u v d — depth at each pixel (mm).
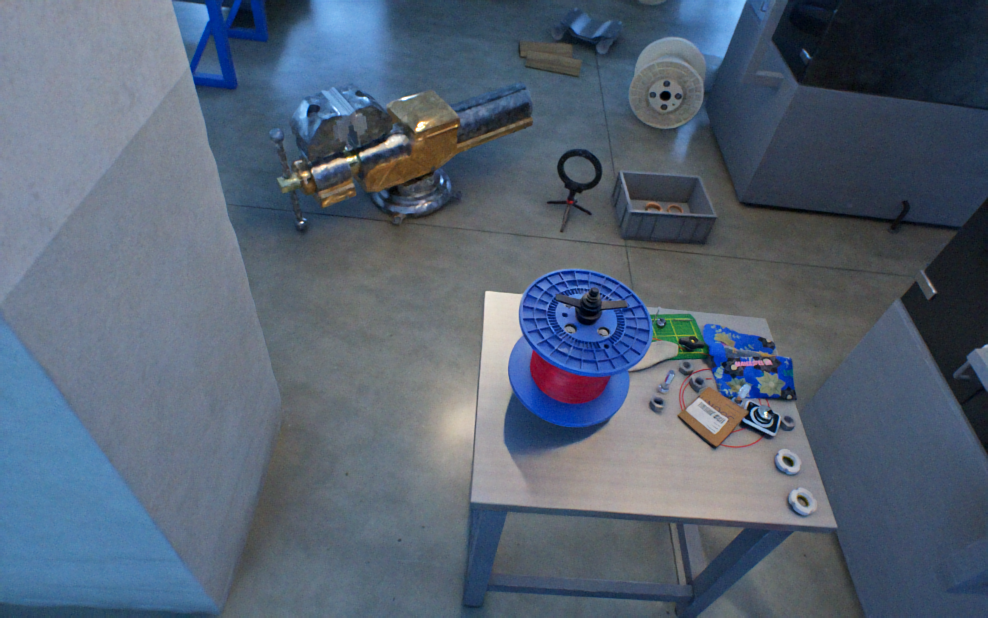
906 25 2397
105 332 950
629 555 1819
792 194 3003
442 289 2450
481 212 2802
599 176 2659
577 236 2771
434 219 2729
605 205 2952
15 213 739
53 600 1533
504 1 4438
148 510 1148
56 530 1210
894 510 1669
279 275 2394
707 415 1292
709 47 4338
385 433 1991
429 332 2294
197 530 1384
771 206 3117
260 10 3475
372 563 1715
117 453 1022
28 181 755
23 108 735
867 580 1747
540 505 1121
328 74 3453
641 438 1243
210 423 1397
